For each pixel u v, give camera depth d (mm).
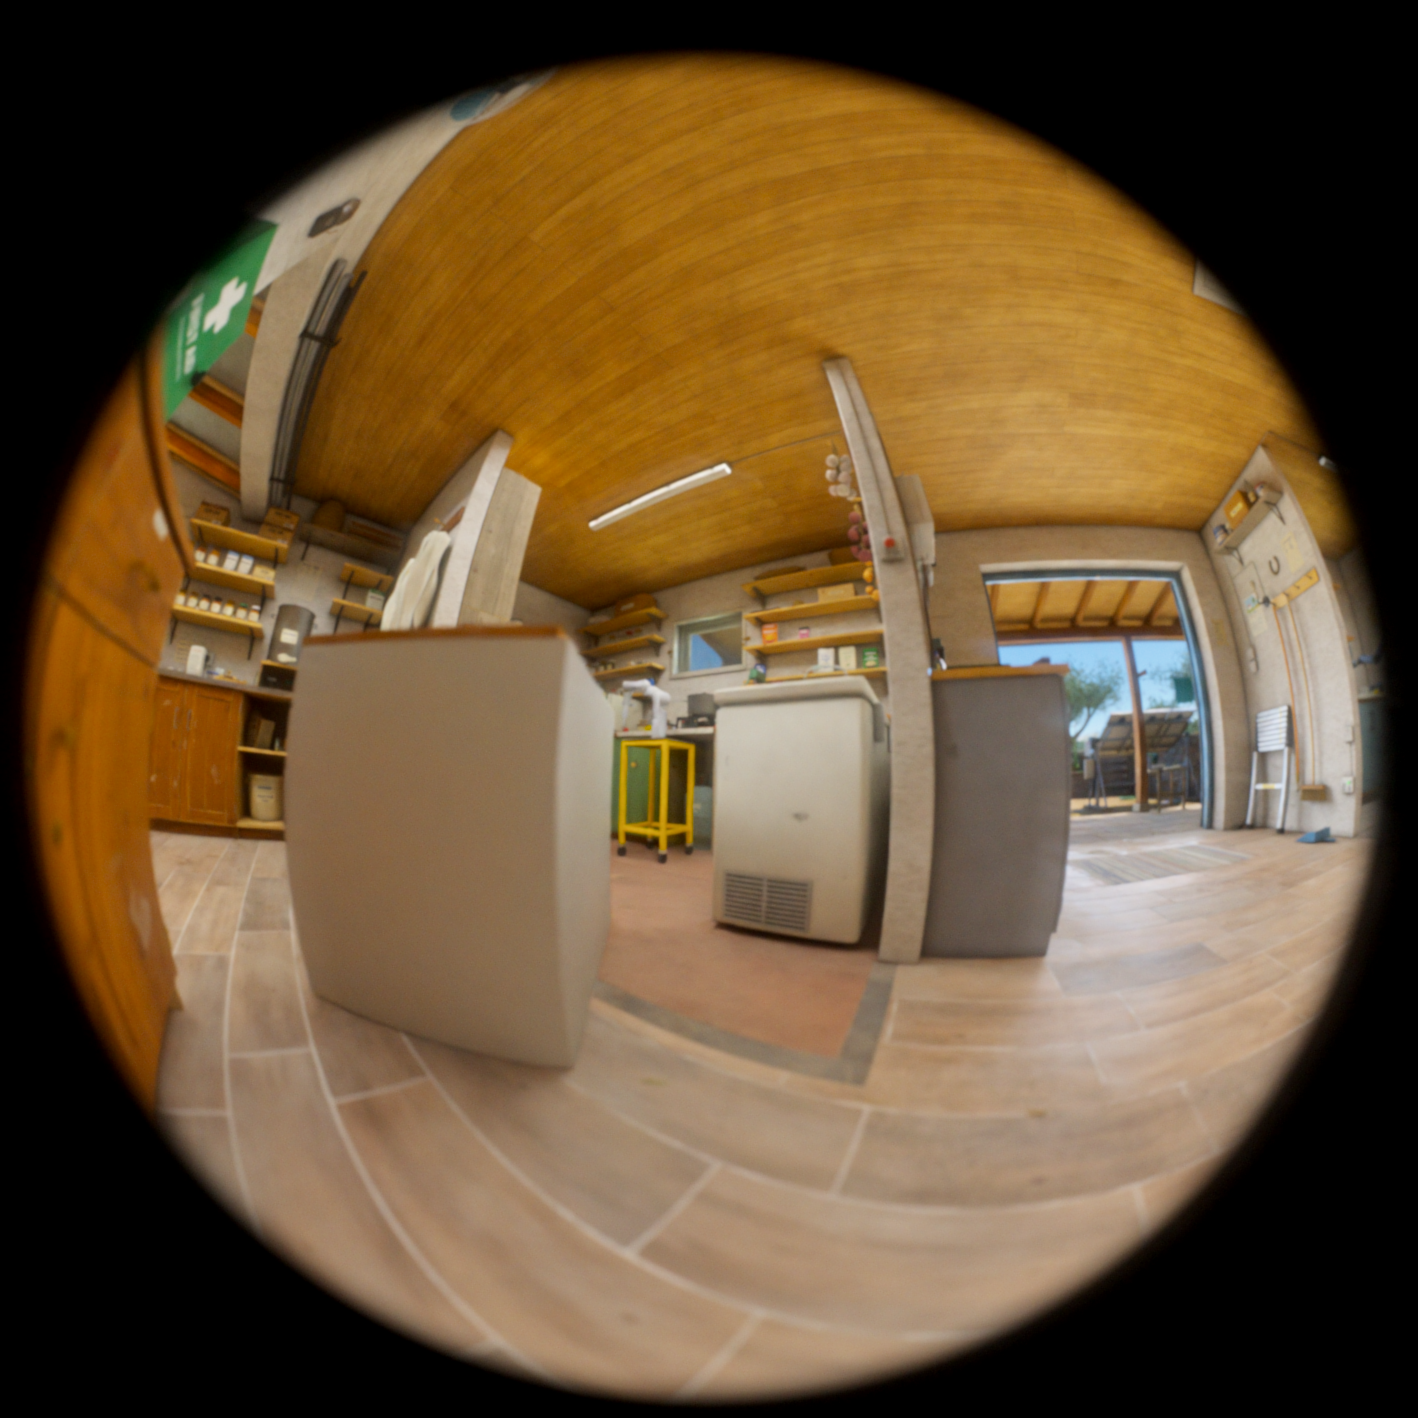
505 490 1693
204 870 550
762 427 1721
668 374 1366
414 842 501
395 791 506
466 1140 251
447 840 511
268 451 778
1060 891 716
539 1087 415
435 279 542
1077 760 5369
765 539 2889
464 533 1519
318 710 494
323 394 834
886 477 1058
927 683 959
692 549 3085
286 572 1541
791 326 1043
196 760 784
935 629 2454
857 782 1076
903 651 1003
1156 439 708
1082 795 4900
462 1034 461
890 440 1664
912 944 876
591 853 864
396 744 516
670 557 3218
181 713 697
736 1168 283
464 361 1059
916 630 987
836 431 1680
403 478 1767
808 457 1928
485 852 519
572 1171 251
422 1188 134
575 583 3662
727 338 1143
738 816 1264
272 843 1158
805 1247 134
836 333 1041
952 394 1210
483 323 875
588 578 3570
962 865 891
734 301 935
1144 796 2433
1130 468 1043
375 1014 431
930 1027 561
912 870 917
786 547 2985
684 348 1206
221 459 635
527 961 504
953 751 951
